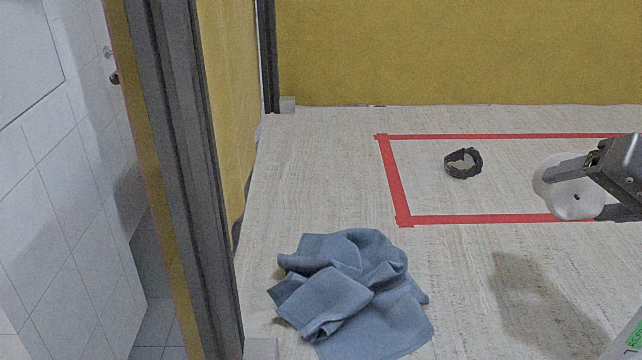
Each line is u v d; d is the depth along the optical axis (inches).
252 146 36.51
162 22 12.09
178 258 17.89
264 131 42.73
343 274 23.03
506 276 26.33
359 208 32.18
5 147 33.37
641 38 44.10
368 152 39.15
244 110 33.44
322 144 40.44
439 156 38.51
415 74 45.91
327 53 44.63
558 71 45.98
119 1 12.36
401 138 41.36
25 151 35.78
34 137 36.98
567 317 23.68
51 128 39.46
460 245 28.72
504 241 29.01
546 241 28.97
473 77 46.43
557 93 47.39
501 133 42.21
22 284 35.15
